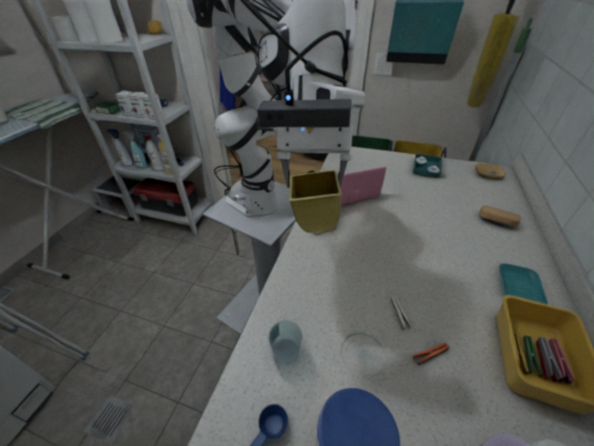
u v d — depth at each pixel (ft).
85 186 7.470
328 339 1.897
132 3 5.128
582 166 2.279
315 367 1.767
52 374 4.716
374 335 1.908
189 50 5.319
